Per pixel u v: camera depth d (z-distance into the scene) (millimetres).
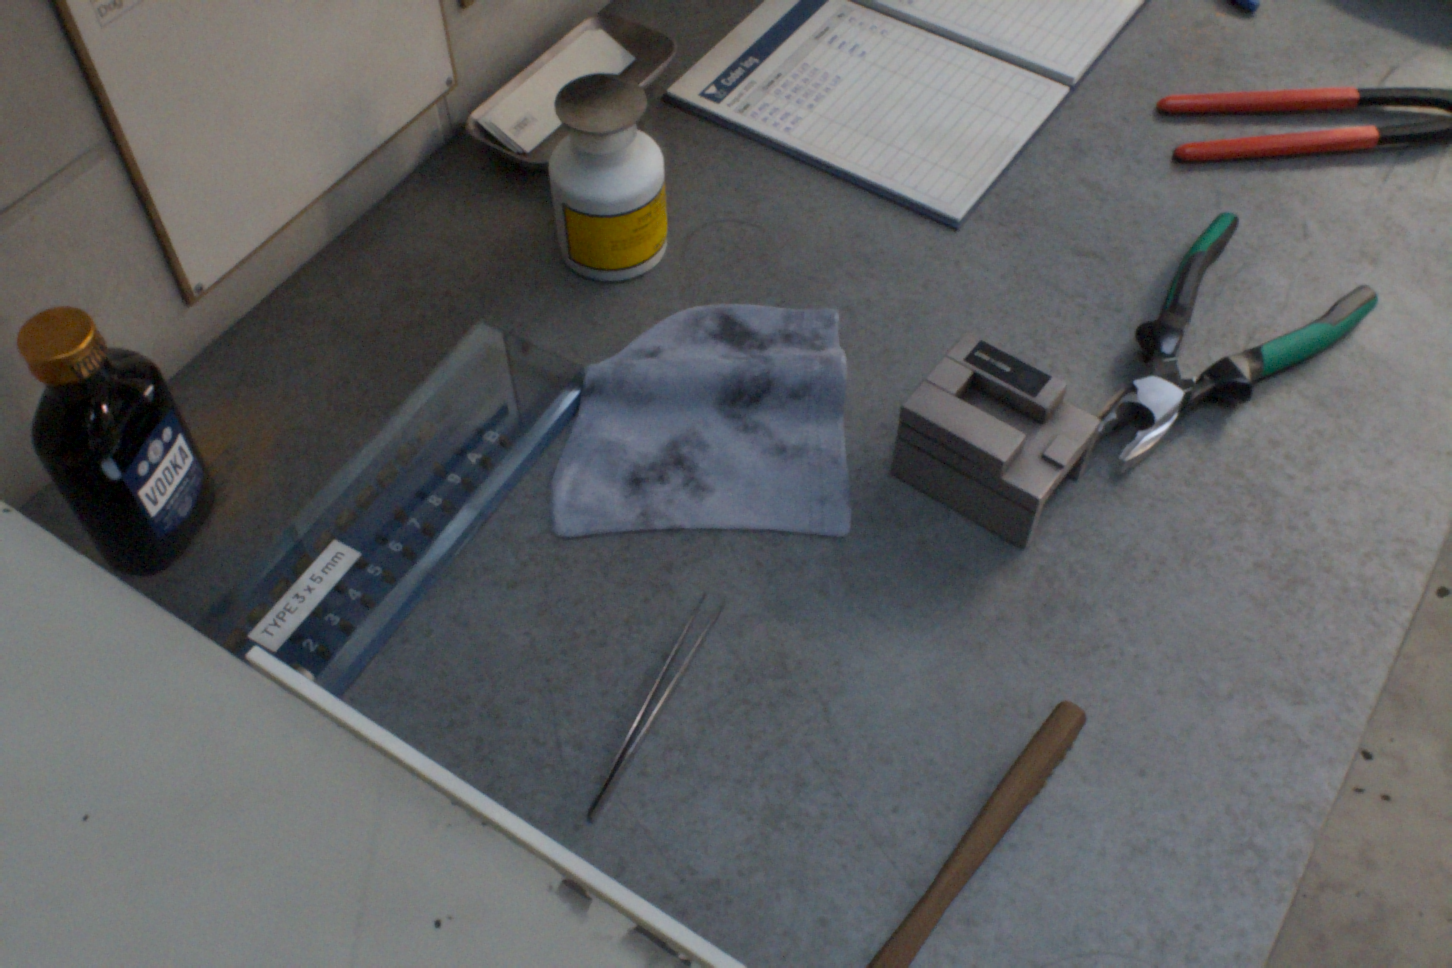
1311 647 650
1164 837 595
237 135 709
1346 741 621
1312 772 613
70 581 247
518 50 887
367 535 675
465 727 628
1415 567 675
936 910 562
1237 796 606
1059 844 594
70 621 242
